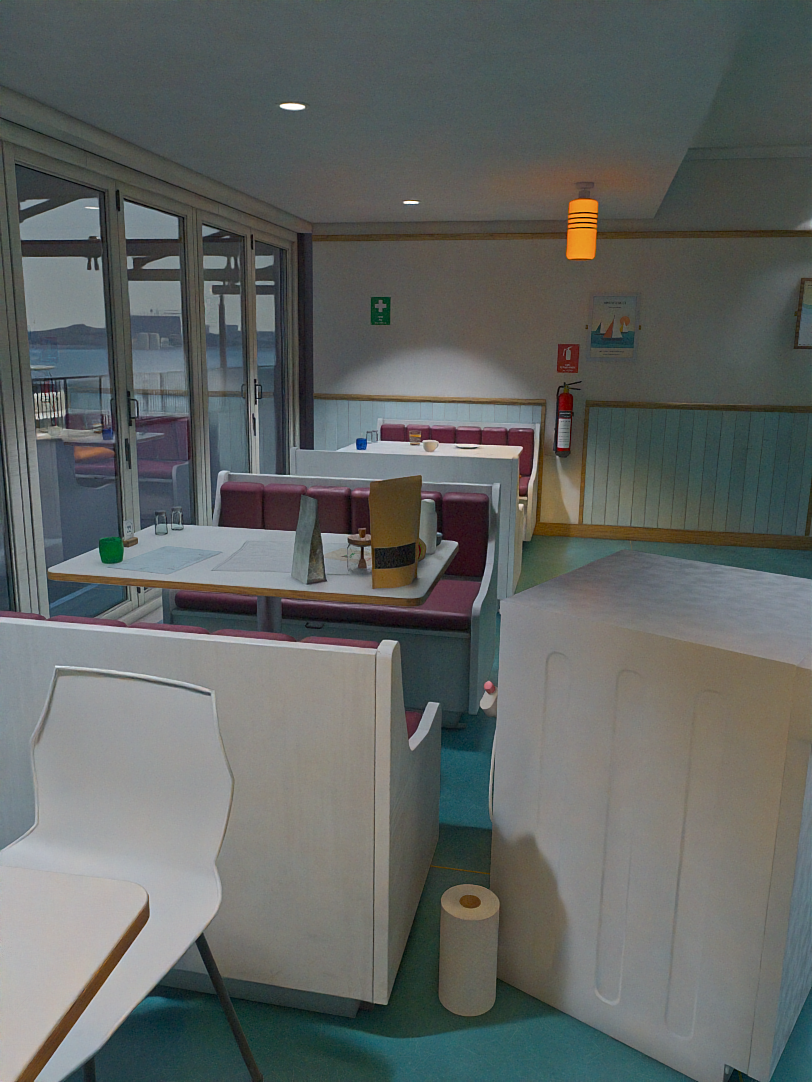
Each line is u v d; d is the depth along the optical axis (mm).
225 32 2490
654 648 1599
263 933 1781
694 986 1667
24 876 1074
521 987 1923
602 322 6159
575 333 6218
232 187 4992
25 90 3101
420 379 6513
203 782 1519
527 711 1792
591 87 2966
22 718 1790
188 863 1522
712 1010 1648
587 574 2001
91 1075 1234
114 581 2452
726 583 1943
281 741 1678
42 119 3270
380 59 2706
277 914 1764
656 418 6221
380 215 5997
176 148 4001
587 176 4517
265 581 2412
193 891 1485
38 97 3189
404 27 2430
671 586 1912
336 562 2631
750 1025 1606
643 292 6068
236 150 4024
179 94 3123
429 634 3108
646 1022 1741
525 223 6131
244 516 3665
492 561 3435
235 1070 1704
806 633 1609
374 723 1630
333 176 4618
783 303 5902
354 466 4577
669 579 1969
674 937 1675
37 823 1609
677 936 1671
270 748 1686
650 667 1610
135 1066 1710
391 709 1620
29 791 1826
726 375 6072
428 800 2131
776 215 5799
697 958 1653
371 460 4552
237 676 1668
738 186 5809
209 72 2862
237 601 3242
